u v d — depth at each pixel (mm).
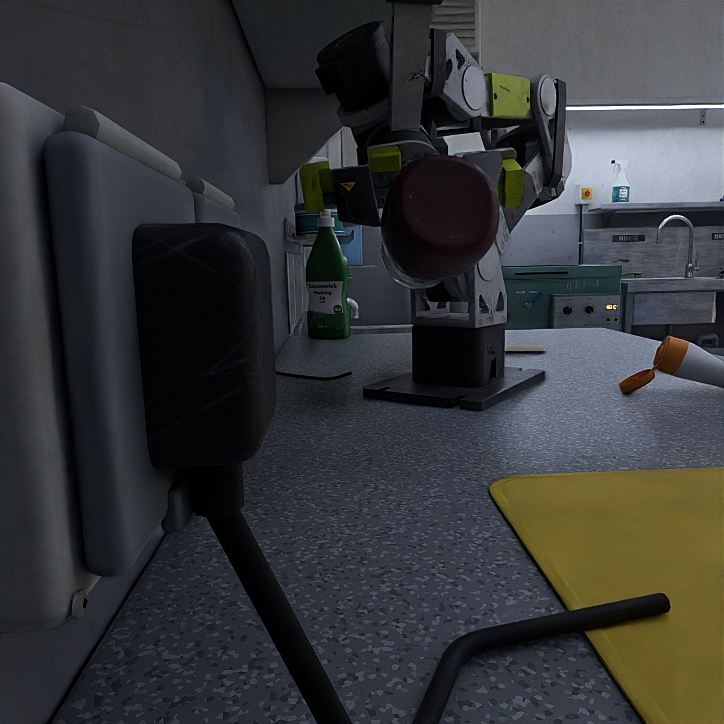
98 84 243
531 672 197
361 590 248
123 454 94
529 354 849
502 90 590
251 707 184
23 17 184
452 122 555
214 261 101
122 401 94
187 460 107
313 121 866
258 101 793
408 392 577
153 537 296
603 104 3199
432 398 558
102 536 93
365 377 708
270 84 837
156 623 229
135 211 103
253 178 718
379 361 819
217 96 502
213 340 103
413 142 447
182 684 195
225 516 125
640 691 184
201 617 232
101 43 247
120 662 207
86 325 88
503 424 493
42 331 86
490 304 599
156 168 122
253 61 752
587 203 3548
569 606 230
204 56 453
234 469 124
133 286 101
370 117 484
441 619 227
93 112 91
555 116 663
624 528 295
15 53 179
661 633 212
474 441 449
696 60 3500
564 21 3436
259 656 208
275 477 383
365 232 3578
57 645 194
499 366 628
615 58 3480
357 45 455
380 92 478
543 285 3040
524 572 260
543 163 677
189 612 236
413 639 215
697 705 178
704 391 594
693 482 352
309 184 435
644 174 3593
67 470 92
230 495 123
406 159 455
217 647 214
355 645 213
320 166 441
